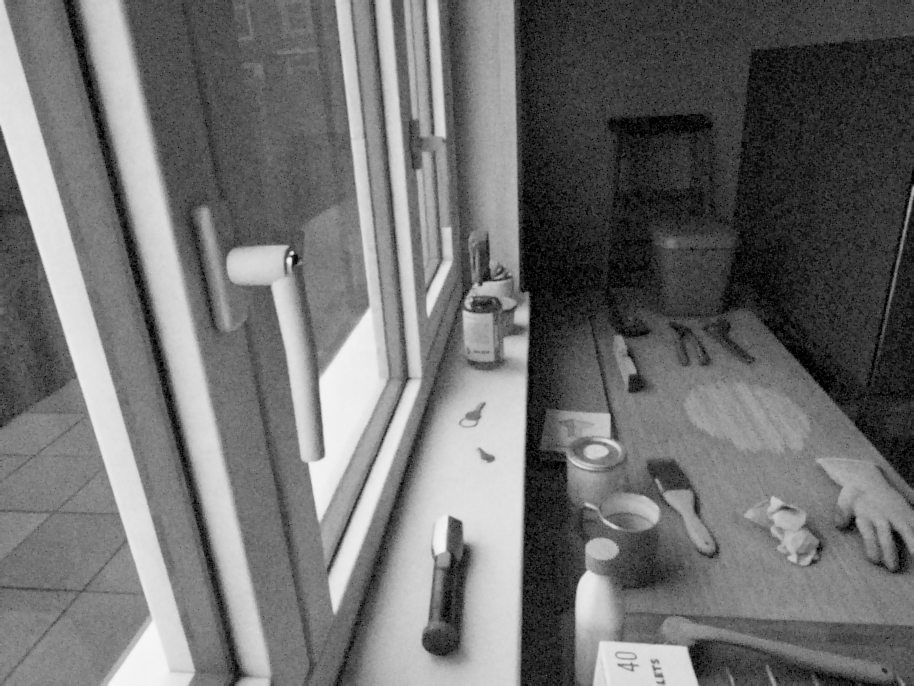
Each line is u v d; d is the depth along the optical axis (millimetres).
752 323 1671
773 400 1292
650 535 820
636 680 529
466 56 1320
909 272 1327
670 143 2810
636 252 2843
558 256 3060
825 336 1631
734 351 1499
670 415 1262
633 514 892
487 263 1051
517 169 1454
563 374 1421
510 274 1376
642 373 1439
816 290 1688
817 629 770
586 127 2825
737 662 743
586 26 2675
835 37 2584
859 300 1474
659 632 764
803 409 1254
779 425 1204
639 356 1524
